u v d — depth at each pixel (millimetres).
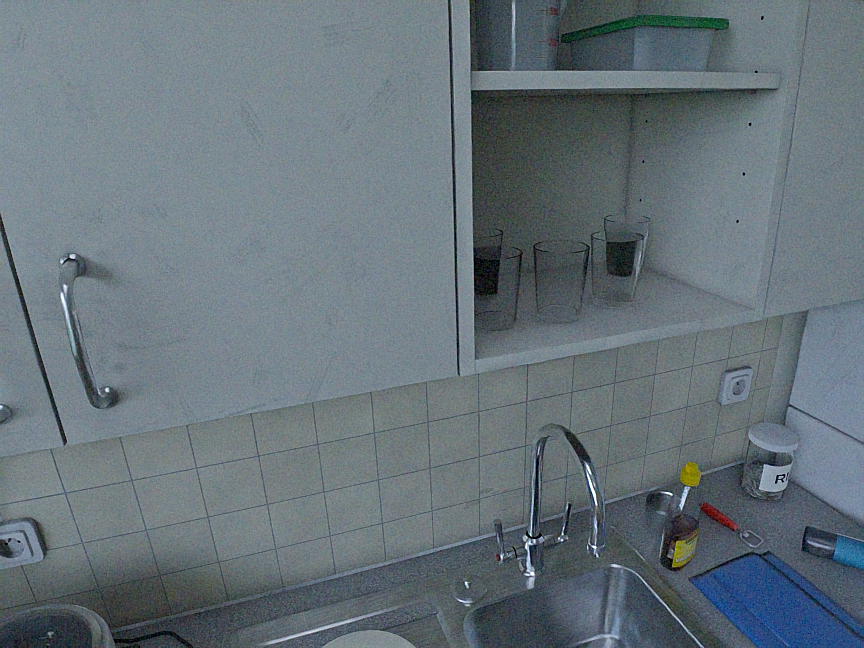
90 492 867
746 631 908
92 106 440
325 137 507
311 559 1042
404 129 527
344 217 536
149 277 497
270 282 533
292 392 576
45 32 414
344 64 492
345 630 957
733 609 952
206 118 471
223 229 504
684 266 870
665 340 1149
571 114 898
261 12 458
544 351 661
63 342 490
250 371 555
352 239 545
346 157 519
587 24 858
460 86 531
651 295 823
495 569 1075
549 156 910
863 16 657
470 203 572
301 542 1023
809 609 938
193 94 461
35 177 443
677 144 844
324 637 945
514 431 1098
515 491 1150
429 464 1058
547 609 1051
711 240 809
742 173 738
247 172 495
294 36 472
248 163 493
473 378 1028
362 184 531
